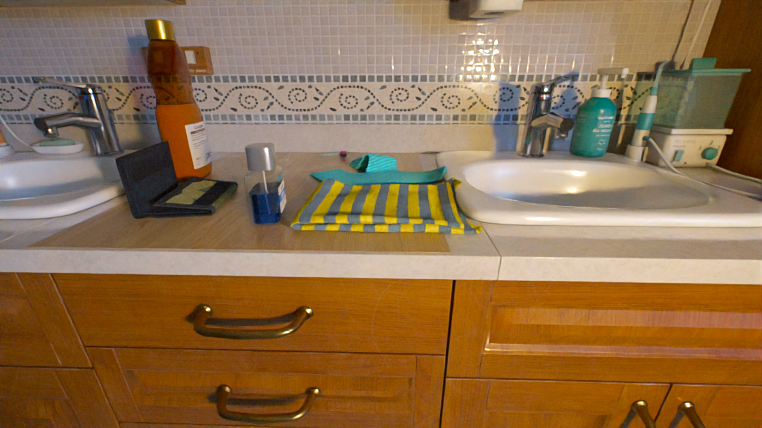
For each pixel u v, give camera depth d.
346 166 0.704
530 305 0.404
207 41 0.767
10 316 0.430
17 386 0.479
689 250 0.359
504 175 0.680
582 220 0.409
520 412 0.476
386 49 0.761
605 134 0.675
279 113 0.824
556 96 0.787
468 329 0.412
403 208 0.446
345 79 0.789
